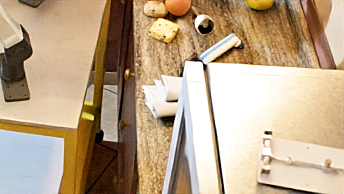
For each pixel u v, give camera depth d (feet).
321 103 3.966
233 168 3.549
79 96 6.829
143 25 7.314
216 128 3.744
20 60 6.631
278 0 7.911
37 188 8.102
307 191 3.495
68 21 7.622
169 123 6.358
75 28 7.552
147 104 6.462
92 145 9.181
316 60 6.804
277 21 7.628
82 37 7.459
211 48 6.952
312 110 3.917
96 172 9.766
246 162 3.587
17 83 6.810
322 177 3.551
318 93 4.023
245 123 3.785
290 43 7.382
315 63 6.770
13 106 6.634
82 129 9.298
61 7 7.783
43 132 6.600
